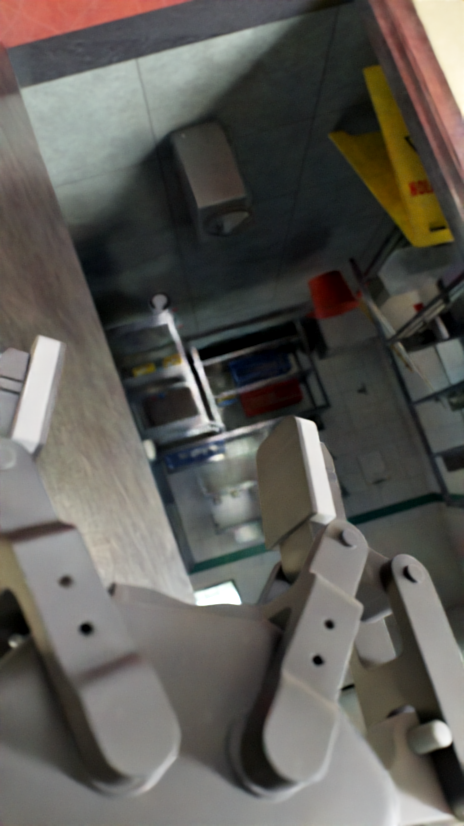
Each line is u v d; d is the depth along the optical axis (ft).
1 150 3.643
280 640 0.394
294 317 16.628
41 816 0.270
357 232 11.397
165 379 11.326
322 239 11.223
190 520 18.282
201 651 0.361
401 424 18.687
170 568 3.938
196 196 6.452
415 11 4.837
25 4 4.482
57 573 0.329
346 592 0.445
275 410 18.710
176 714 0.329
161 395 17.979
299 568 0.498
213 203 6.456
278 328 17.383
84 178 6.966
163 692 0.305
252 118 6.760
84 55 5.137
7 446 0.388
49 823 0.270
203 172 6.485
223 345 17.488
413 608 0.468
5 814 0.264
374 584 0.488
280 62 5.961
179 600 0.381
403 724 0.422
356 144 7.478
